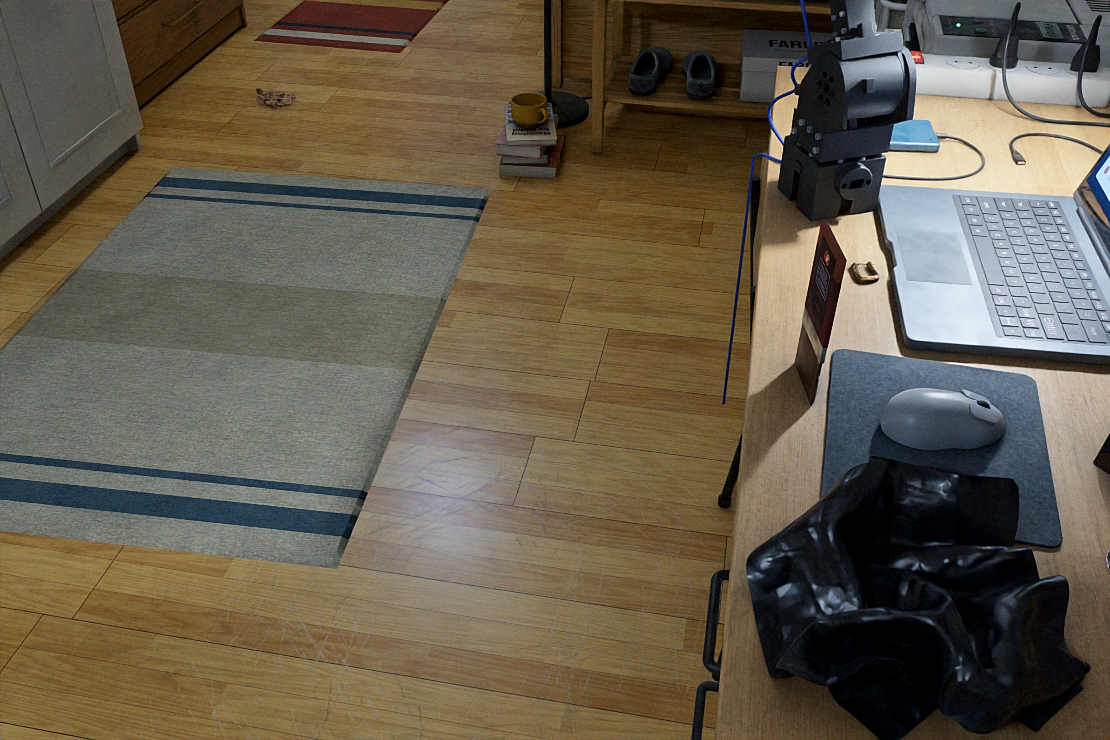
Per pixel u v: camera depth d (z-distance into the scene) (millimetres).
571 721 1539
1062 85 1434
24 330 2314
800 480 863
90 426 2057
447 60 3563
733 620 750
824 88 1123
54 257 2565
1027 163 1312
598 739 1515
